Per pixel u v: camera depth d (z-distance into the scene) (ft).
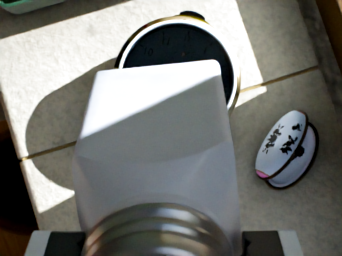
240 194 1.505
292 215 1.506
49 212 1.480
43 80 1.514
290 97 1.536
